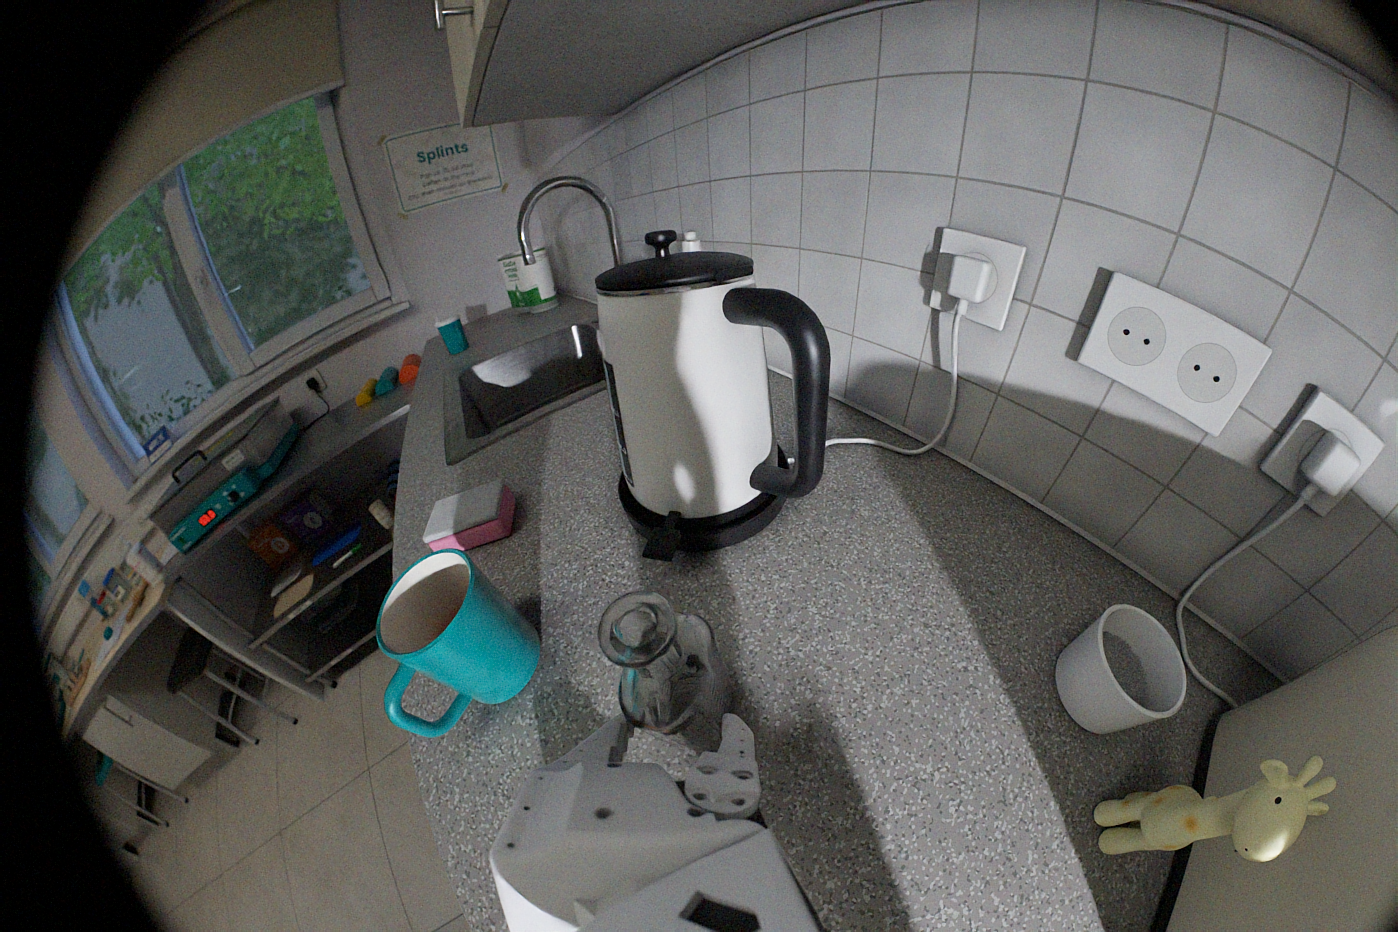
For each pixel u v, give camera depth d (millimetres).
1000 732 193
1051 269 229
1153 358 193
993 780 171
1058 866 123
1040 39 118
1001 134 190
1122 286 186
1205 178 102
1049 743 182
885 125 248
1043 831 142
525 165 904
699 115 374
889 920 119
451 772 156
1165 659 167
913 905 124
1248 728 111
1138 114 110
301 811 400
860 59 214
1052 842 135
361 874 371
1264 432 142
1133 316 191
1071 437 289
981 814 157
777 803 172
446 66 478
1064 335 250
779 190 376
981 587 281
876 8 168
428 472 390
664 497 281
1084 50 104
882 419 463
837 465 397
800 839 156
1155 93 92
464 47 168
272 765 441
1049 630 246
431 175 689
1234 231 105
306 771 502
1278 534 149
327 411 764
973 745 190
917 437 435
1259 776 80
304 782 472
